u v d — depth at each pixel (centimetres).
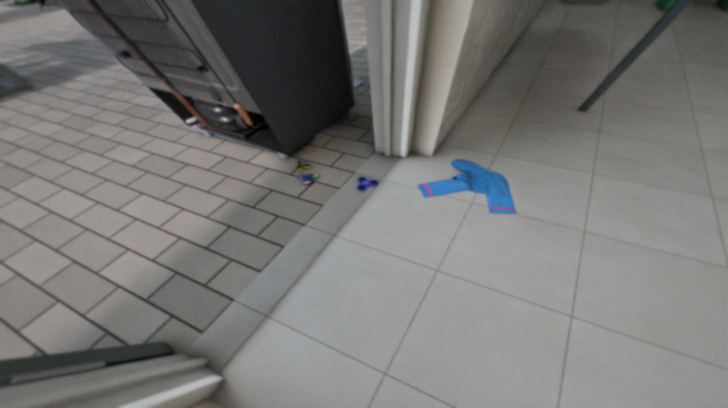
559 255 58.0
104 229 70.1
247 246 64.1
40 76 143.5
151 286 58.6
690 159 74.9
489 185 72.1
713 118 86.5
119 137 99.1
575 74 111.2
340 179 77.6
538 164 77.0
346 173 79.1
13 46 182.3
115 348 40.8
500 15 66.8
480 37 59.1
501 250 59.5
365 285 56.0
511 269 56.5
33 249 67.1
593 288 52.9
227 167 84.1
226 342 50.1
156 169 85.4
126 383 33.0
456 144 85.2
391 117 67.8
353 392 44.0
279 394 44.4
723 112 88.3
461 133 88.9
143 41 52.9
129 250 65.2
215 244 65.0
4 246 68.3
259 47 53.5
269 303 54.6
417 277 56.5
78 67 149.1
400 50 50.0
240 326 51.9
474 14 45.8
